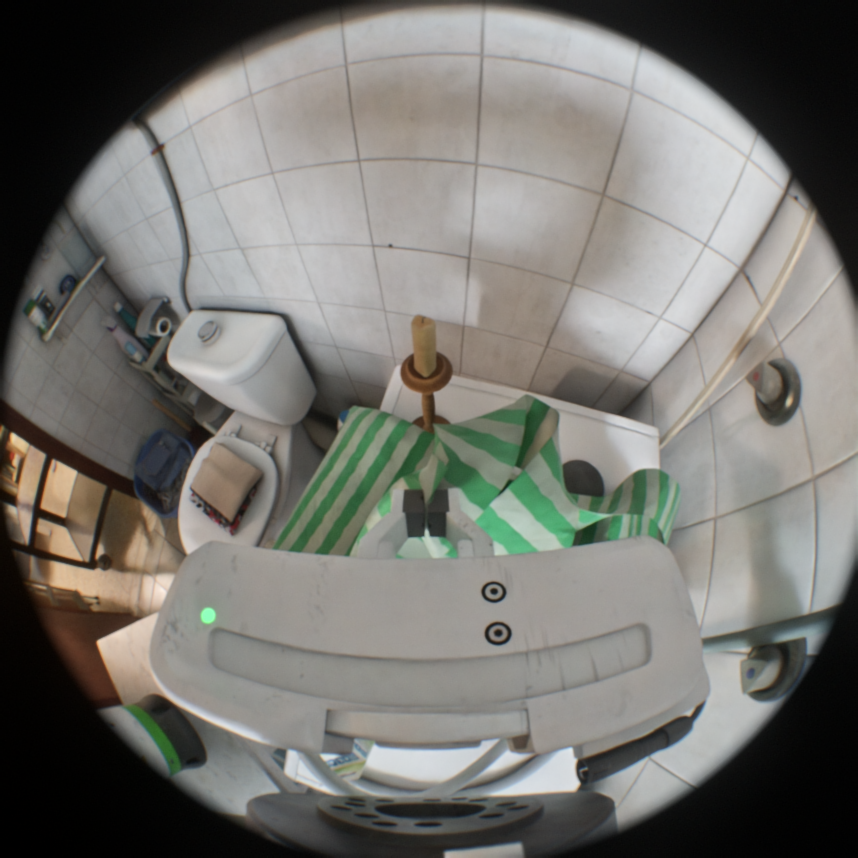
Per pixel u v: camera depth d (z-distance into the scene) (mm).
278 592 87
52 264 265
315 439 1146
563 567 97
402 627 81
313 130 240
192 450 960
